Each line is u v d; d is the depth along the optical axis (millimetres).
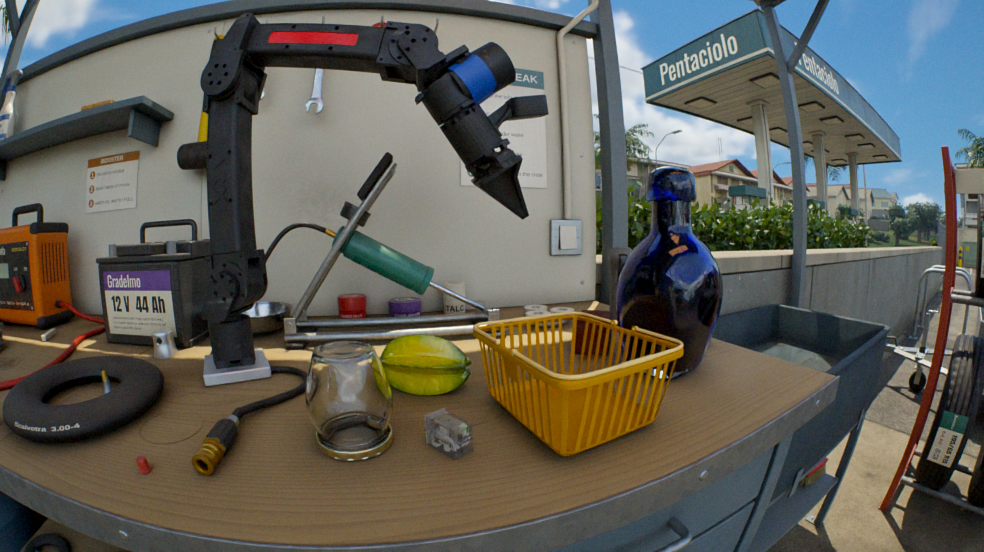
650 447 263
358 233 586
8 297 316
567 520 196
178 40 581
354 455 248
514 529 186
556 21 821
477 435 302
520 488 226
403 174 776
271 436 268
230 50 335
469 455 270
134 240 596
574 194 892
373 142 752
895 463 817
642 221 1694
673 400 344
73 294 532
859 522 647
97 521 103
